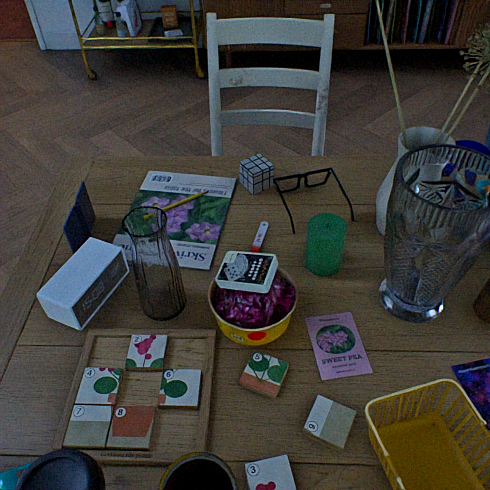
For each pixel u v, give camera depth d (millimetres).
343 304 846
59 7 3205
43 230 1000
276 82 1451
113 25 3088
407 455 659
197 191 1066
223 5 2699
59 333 819
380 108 2725
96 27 2978
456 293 855
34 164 2440
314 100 2808
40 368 773
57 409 723
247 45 2856
